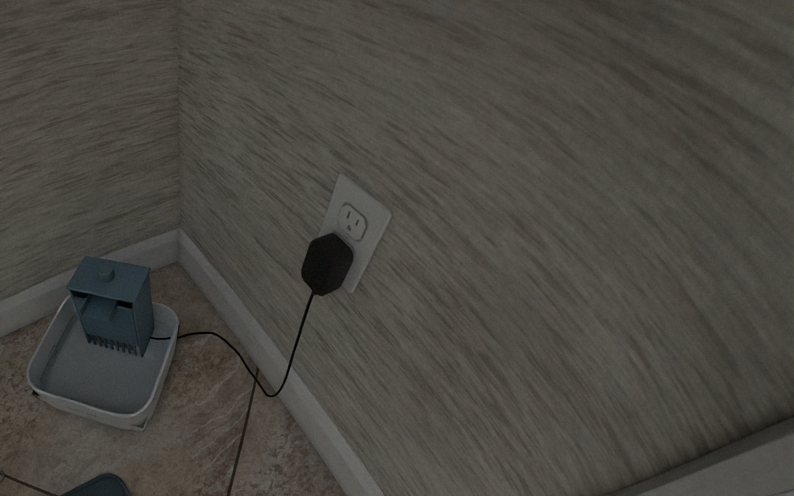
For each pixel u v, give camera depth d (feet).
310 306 1.557
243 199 1.648
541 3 0.308
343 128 0.959
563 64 0.346
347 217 1.114
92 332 2.145
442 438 1.109
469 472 1.027
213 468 1.934
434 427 1.131
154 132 1.803
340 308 1.378
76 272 1.874
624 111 0.286
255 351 2.167
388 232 1.005
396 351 1.185
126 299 1.773
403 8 0.570
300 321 1.678
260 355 2.129
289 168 1.271
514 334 0.735
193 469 1.934
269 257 1.681
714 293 0.239
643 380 0.422
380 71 0.740
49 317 2.457
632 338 0.432
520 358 0.738
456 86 0.586
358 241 1.120
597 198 0.416
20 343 2.360
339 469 1.796
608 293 0.463
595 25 0.248
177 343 2.325
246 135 1.392
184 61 1.474
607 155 0.358
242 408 2.099
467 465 1.028
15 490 1.886
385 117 0.810
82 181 1.848
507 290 0.713
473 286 0.806
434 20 0.528
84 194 1.919
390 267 1.060
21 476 1.926
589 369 0.554
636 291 0.398
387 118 0.807
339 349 1.491
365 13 0.663
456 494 1.112
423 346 1.059
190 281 2.577
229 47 1.178
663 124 0.231
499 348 0.793
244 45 1.108
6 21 1.049
